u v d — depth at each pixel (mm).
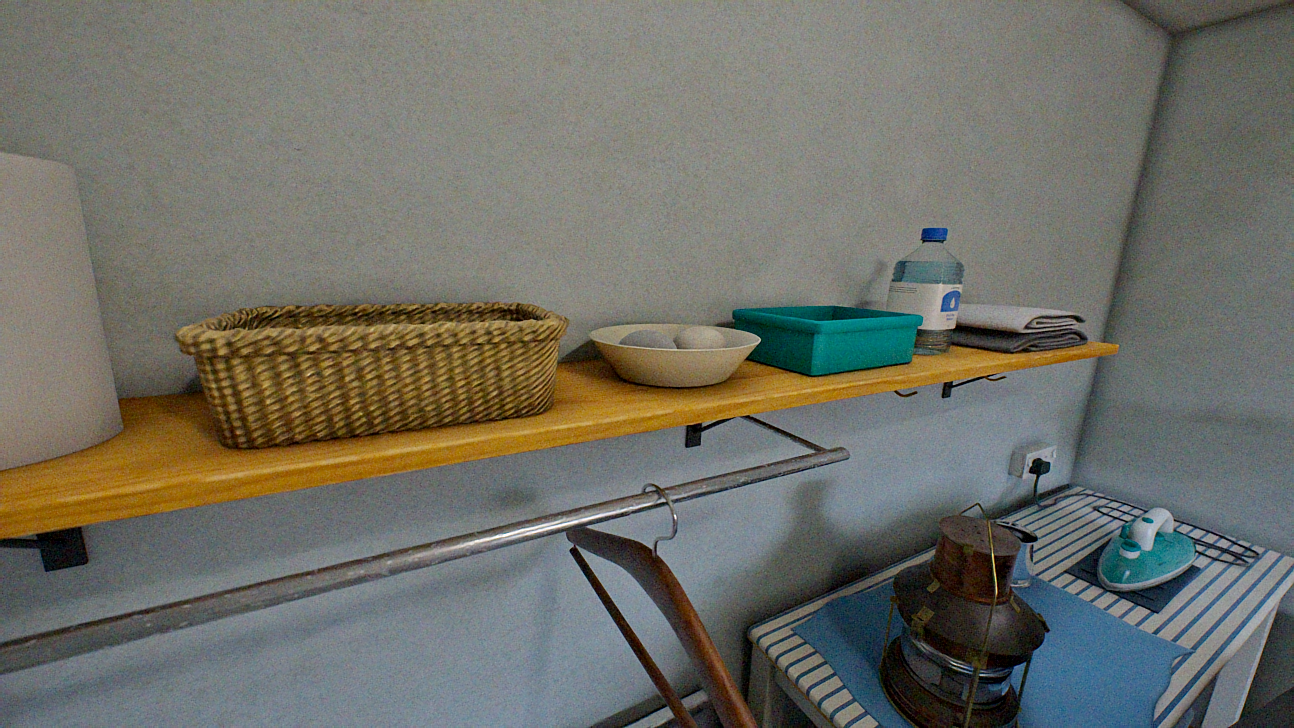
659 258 635
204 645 477
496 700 648
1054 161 1055
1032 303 1131
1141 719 675
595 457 648
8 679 413
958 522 671
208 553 463
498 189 524
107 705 449
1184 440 1235
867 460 942
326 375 317
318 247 458
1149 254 1269
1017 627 602
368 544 531
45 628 418
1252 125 1108
